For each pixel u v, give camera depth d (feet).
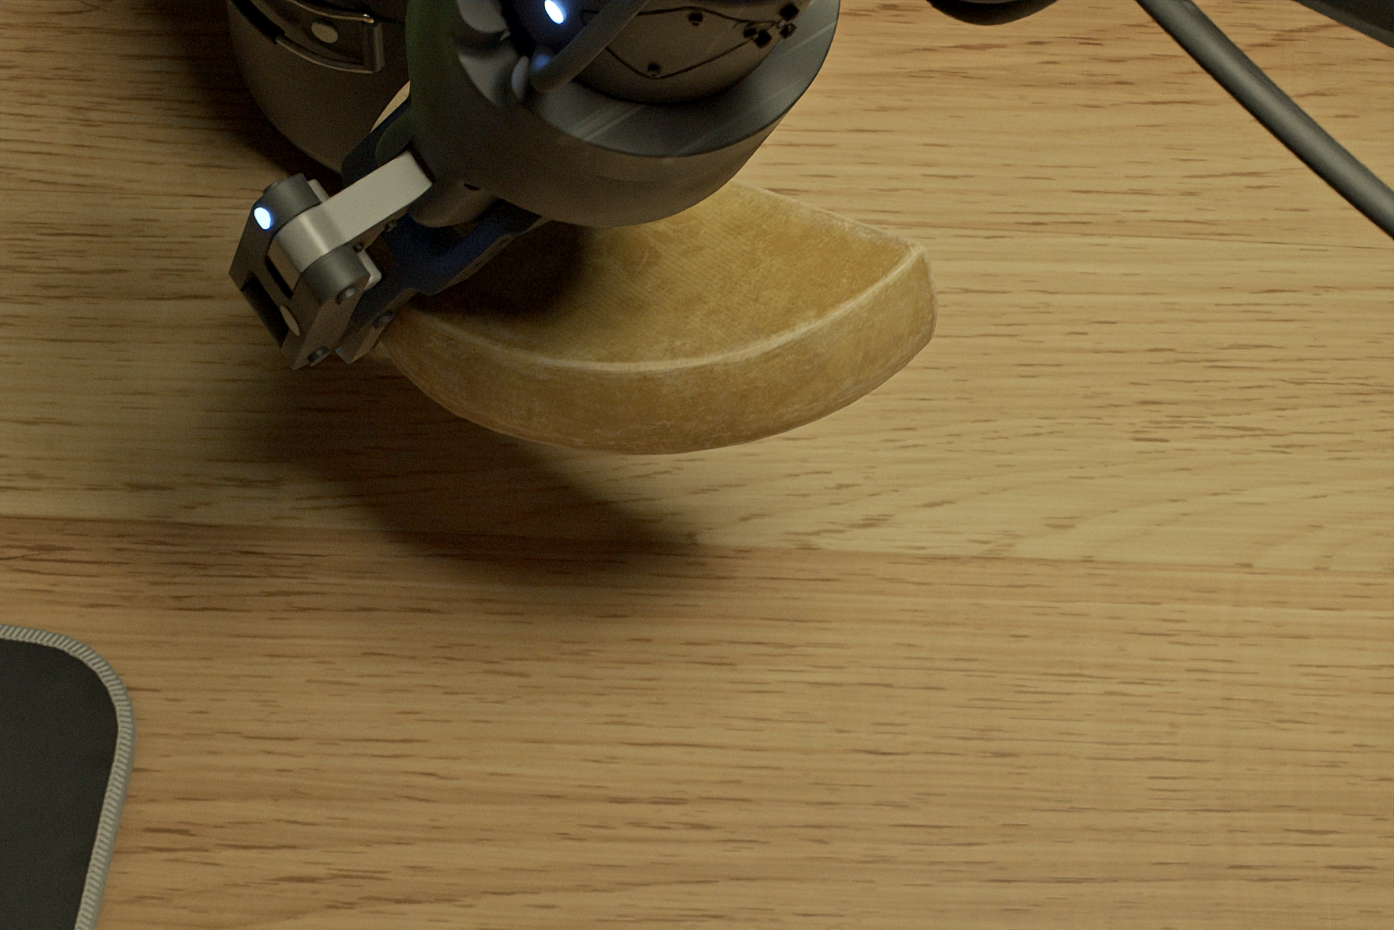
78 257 3.144
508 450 3.059
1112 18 3.295
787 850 2.886
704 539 3.021
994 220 3.184
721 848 2.885
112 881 2.858
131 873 2.862
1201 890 2.876
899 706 2.950
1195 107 3.249
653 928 2.850
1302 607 3.002
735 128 2.266
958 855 2.887
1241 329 3.134
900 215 3.184
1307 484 3.060
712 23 2.122
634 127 2.249
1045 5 1.912
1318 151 1.714
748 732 2.936
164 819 2.886
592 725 2.936
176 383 3.084
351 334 2.689
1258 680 2.968
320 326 2.471
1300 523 3.042
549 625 2.979
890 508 3.040
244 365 3.094
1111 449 3.072
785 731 2.937
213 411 3.071
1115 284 3.154
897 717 2.945
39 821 2.867
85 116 3.217
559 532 3.022
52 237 3.154
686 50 2.163
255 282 2.546
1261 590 3.009
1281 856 2.892
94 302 3.122
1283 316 3.142
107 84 3.235
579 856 2.879
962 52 3.272
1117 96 3.252
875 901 2.866
